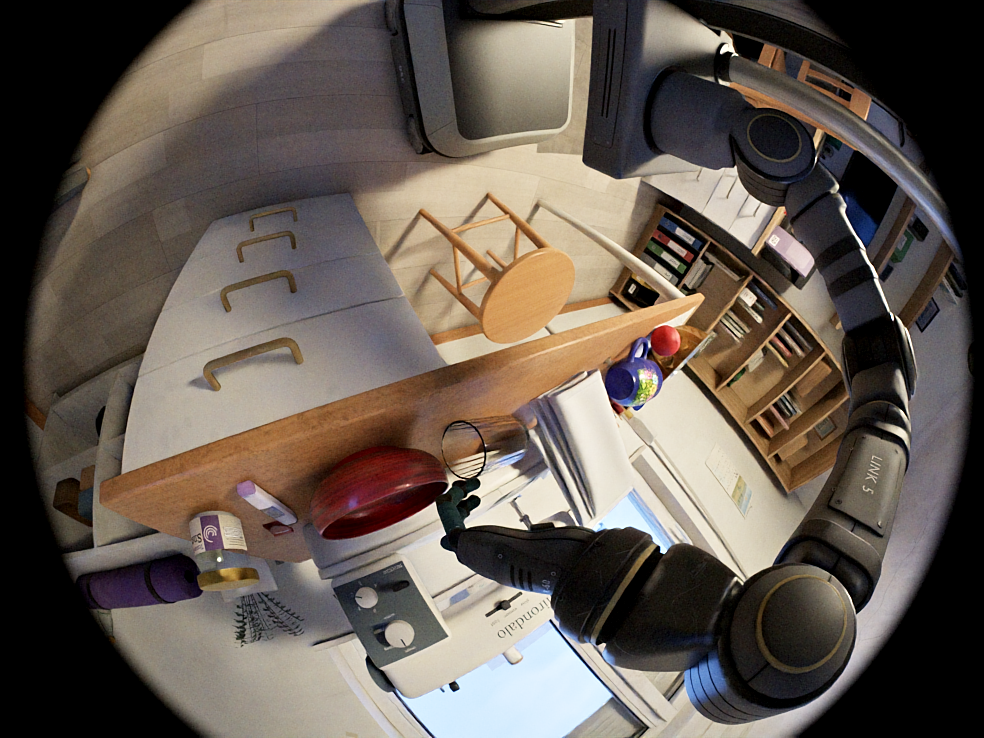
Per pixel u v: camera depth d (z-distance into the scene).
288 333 0.244
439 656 0.225
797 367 1.067
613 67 0.183
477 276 1.158
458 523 0.163
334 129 0.451
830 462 0.797
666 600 0.066
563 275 0.712
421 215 0.801
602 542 0.103
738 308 1.387
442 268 1.022
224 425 0.161
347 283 0.321
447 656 0.227
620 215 1.338
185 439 0.136
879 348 0.087
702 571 0.071
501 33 0.287
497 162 0.780
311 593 0.495
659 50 0.145
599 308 1.884
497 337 0.764
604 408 0.397
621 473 0.413
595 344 0.370
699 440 1.265
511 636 0.263
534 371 0.317
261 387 0.197
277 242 0.355
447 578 0.649
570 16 0.230
